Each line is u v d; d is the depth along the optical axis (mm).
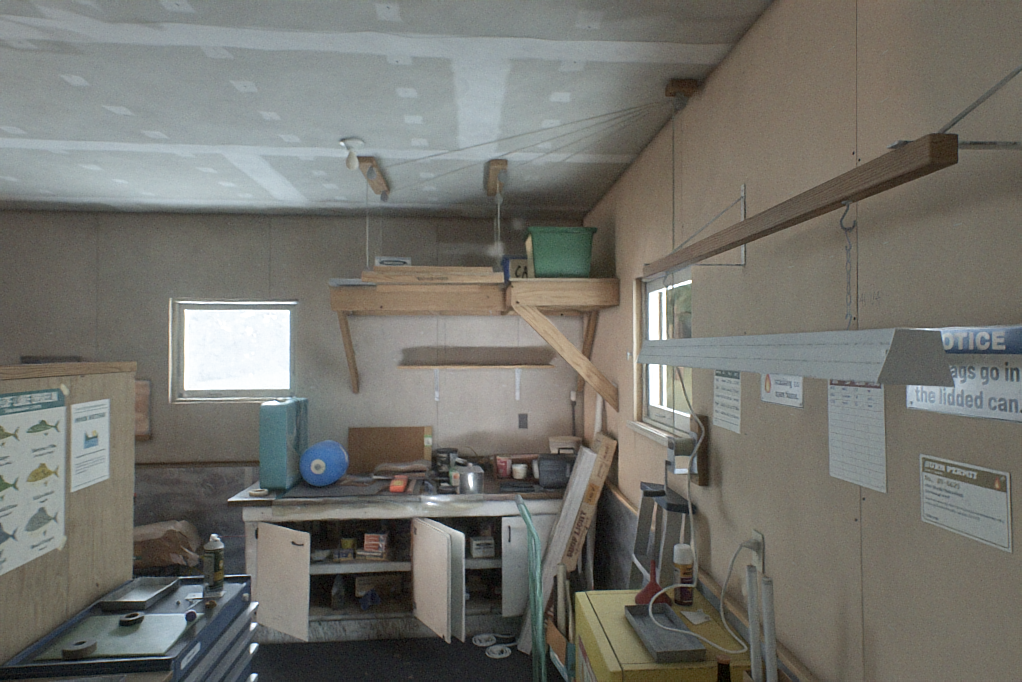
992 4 1124
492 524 4588
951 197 1212
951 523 1213
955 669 1210
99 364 2255
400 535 4428
